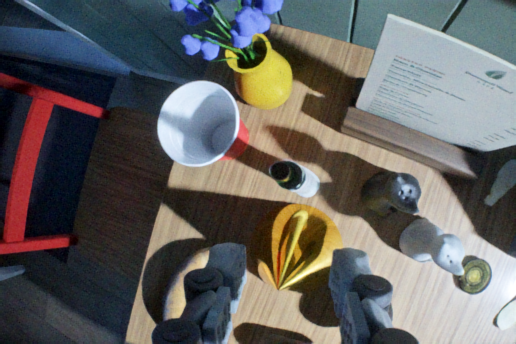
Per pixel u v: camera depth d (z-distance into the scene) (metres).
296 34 0.382
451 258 0.250
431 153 0.310
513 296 0.327
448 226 0.346
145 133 0.738
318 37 0.377
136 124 0.743
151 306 0.410
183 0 0.195
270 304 0.382
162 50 0.812
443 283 0.345
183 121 0.327
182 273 0.361
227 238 0.392
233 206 0.392
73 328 1.296
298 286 0.261
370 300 0.089
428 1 0.289
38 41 1.370
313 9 0.398
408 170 0.356
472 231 0.341
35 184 1.341
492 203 0.332
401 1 0.310
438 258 0.255
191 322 0.079
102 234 0.756
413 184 0.257
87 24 0.724
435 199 0.350
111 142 0.755
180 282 0.358
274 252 0.278
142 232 0.735
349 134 0.353
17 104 1.382
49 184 1.321
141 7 0.543
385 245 0.359
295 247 0.281
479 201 0.340
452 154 0.306
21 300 1.364
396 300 0.355
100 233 0.757
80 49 1.310
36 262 1.340
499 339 0.328
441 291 0.346
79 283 1.288
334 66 0.374
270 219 0.358
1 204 1.390
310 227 0.325
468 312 0.338
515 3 0.224
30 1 0.603
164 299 0.365
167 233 0.407
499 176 0.333
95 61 1.289
